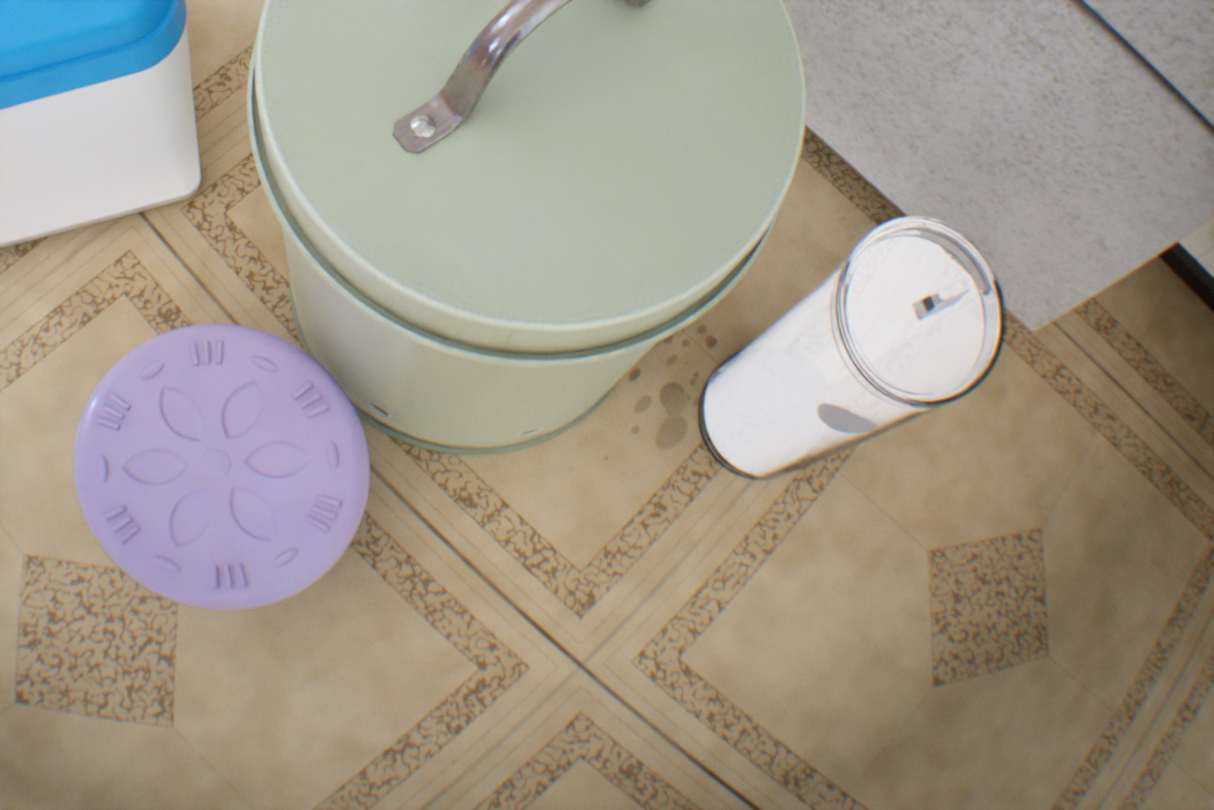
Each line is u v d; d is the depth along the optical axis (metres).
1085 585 0.412
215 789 0.355
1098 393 0.473
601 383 0.373
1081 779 0.349
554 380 0.334
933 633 0.404
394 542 0.428
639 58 0.323
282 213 0.311
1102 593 0.409
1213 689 0.366
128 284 0.484
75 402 0.450
